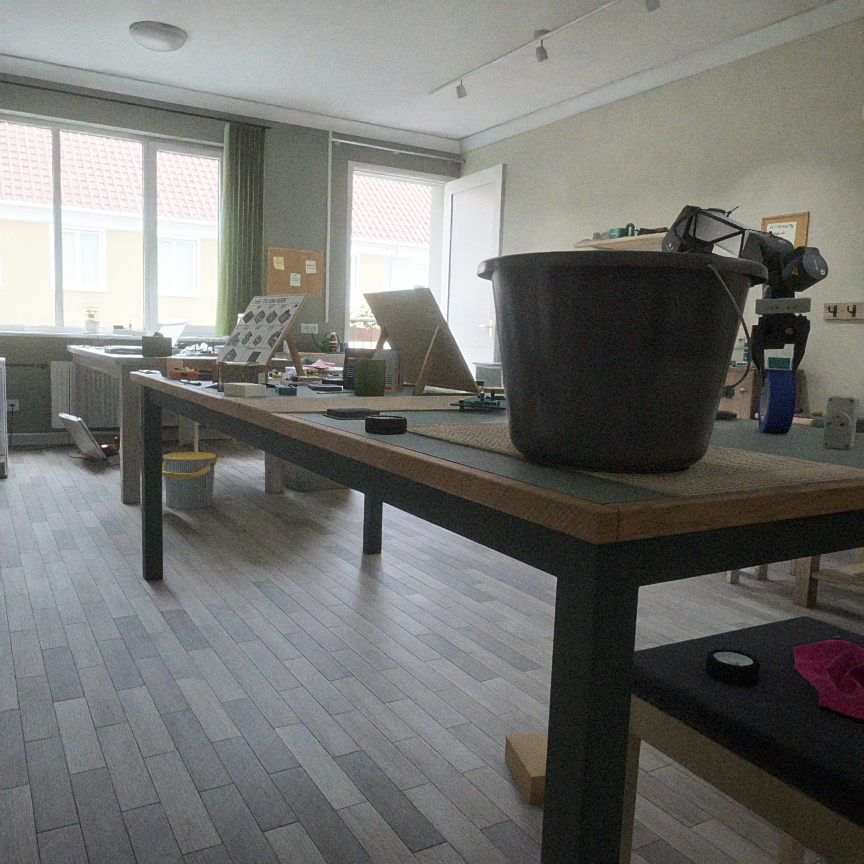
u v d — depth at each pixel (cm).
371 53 516.4
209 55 530.9
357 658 218.5
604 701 78.5
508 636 239.0
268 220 658.6
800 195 443.2
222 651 219.9
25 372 580.9
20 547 315.4
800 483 88.2
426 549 334.9
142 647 220.6
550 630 245.2
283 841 138.4
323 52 517.7
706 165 498.6
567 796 80.6
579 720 78.6
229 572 292.6
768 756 86.9
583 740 78.2
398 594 274.5
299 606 258.7
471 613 258.0
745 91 472.1
